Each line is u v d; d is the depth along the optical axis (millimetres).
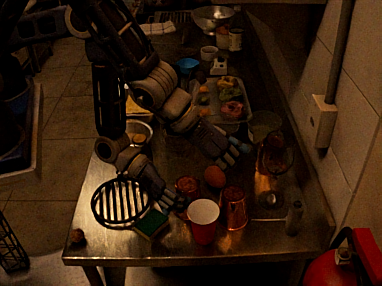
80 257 869
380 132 607
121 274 1777
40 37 802
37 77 3621
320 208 862
